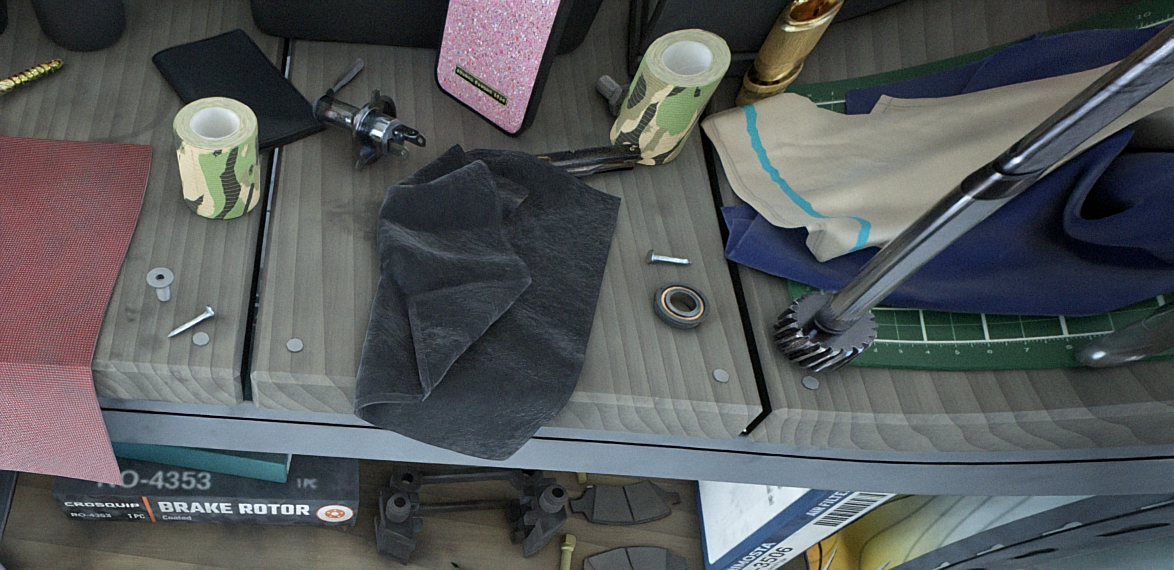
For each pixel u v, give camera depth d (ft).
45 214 1.489
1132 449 1.507
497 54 1.534
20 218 1.482
